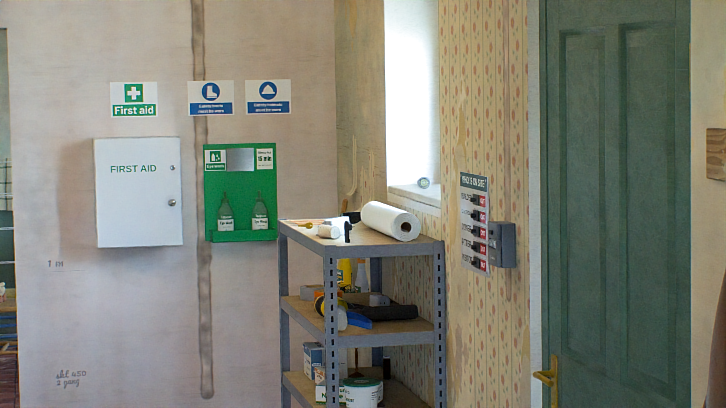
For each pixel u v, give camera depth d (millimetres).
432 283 5406
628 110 3696
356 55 6522
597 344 3950
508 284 4541
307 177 6992
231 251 6946
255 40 6900
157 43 6813
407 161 6051
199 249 6916
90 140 6785
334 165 7013
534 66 4304
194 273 6919
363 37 6376
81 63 6753
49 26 6715
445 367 5255
